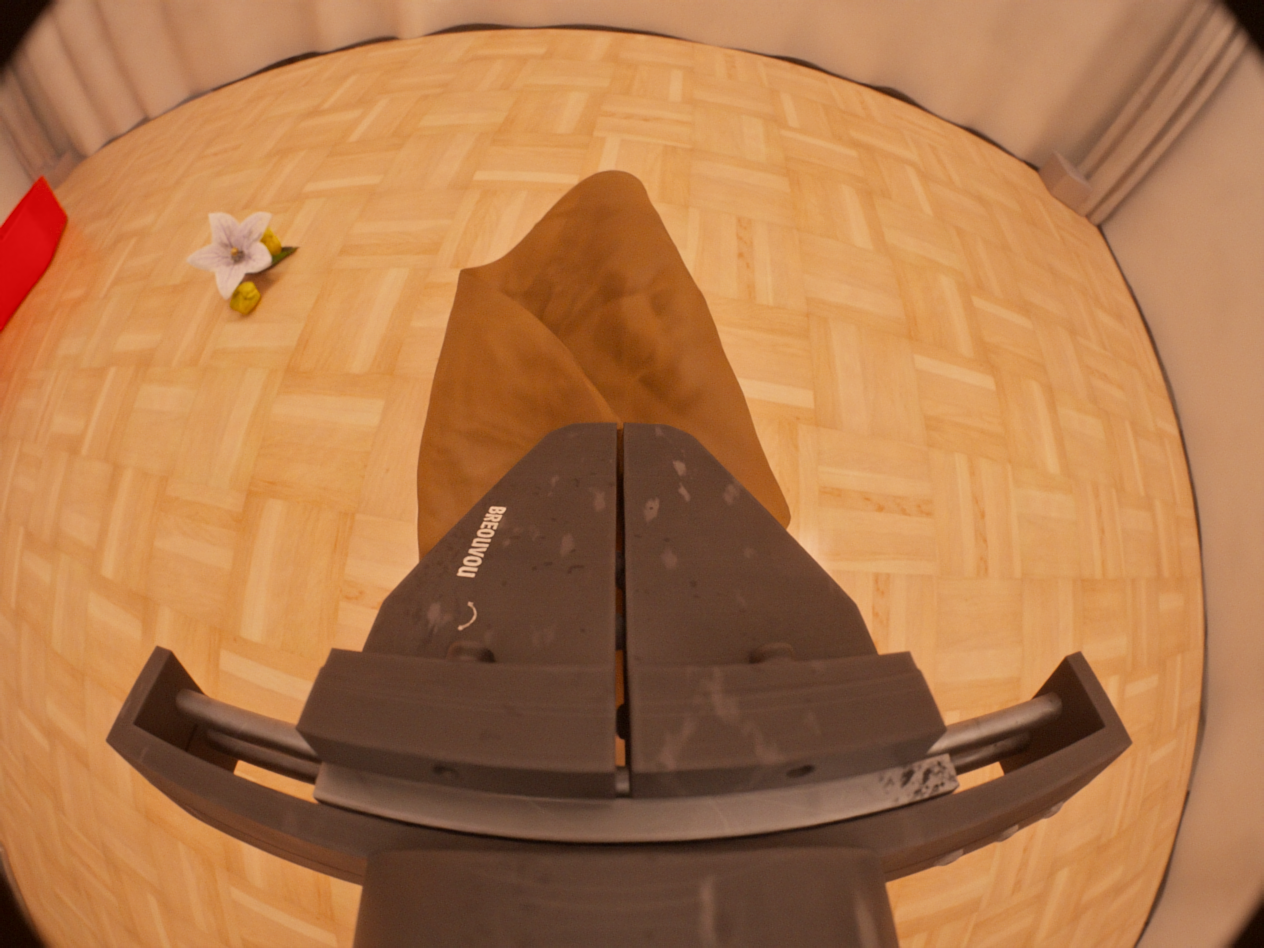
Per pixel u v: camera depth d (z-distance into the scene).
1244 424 0.160
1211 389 0.198
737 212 0.220
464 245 0.199
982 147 0.302
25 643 0.104
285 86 0.252
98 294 0.177
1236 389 0.167
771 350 0.195
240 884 0.103
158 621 0.133
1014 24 0.186
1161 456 0.218
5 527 0.119
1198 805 0.120
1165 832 0.128
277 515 0.155
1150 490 0.206
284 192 0.206
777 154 0.242
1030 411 0.206
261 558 0.149
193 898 0.092
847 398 0.192
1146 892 0.111
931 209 0.247
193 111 0.248
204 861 0.102
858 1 0.227
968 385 0.204
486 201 0.209
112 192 0.211
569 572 0.073
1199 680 0.167
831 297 0.209
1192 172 0.157
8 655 0.096
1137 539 0.192
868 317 0.208
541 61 0.261
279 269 0.189
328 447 0.165
